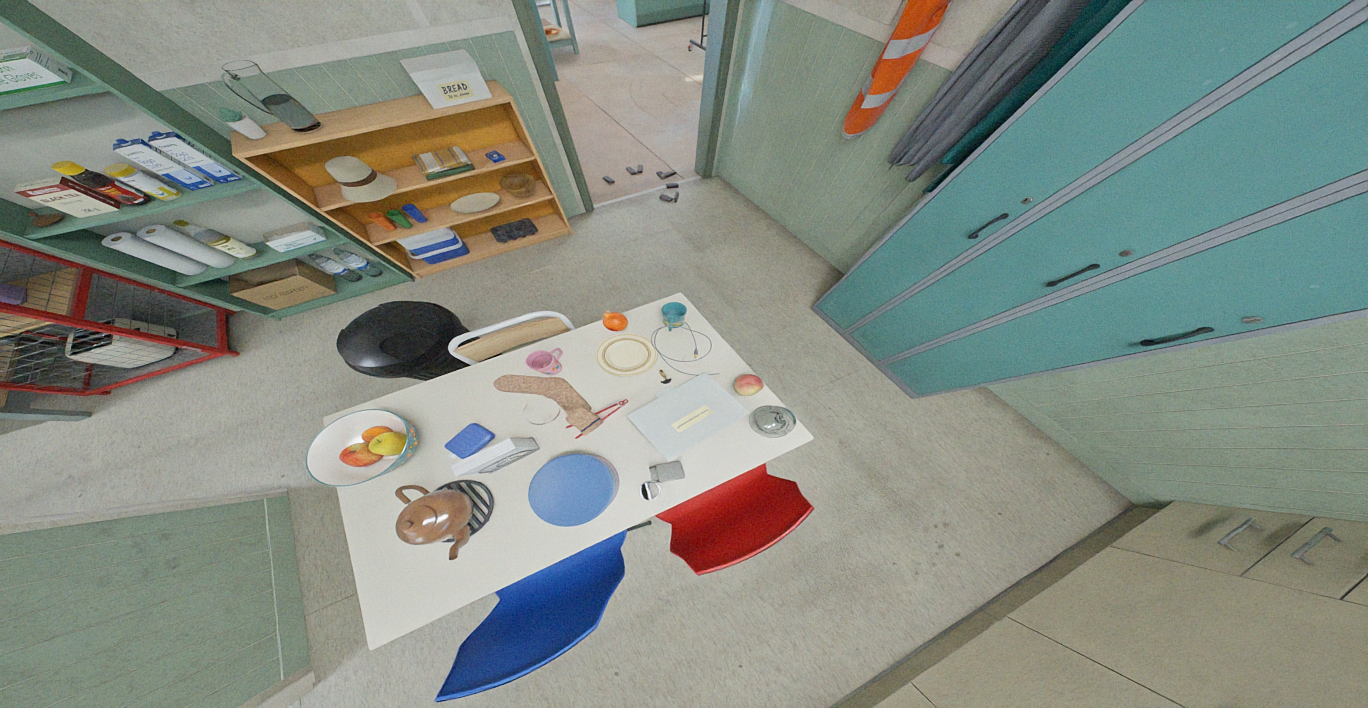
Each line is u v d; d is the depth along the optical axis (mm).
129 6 893
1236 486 1071
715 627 1179
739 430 807
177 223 1284
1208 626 819
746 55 1655
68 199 1093
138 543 972
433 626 1186
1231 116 546
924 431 1509
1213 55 530
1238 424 988
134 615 891
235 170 1232
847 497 1379
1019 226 860
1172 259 683
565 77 3176
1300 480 951
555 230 2057
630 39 3585
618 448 788
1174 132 598
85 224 1136
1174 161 615
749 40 1594
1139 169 652
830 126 1506
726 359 901
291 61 1095
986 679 916
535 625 690
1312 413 867
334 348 1746
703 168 2331
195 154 1128
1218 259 637
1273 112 517
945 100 1033
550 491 669
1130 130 635
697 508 949
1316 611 761
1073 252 802
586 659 1140
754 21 1517
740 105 1879
